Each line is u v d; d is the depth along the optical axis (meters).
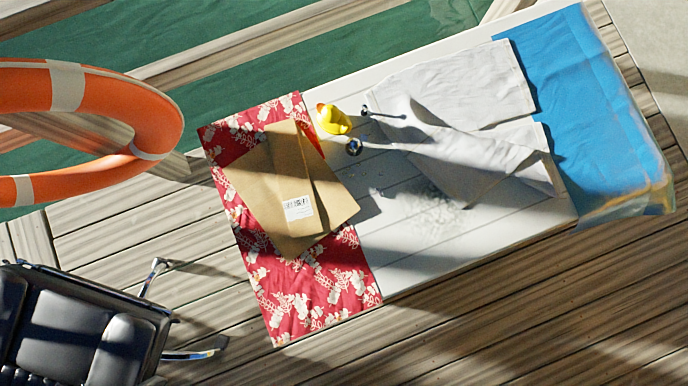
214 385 1.323
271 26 0.906
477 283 1.372
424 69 0.885
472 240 0.837
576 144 0.866
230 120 0.873
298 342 1.346
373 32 2.107
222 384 1.323
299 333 0.809
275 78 2.069
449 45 0.900
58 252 1.385
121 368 0.865
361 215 0.845
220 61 0.938
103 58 2.084
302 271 0.826
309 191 0.840
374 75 0.890
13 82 0.501
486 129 0.872
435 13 2.123
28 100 0.529
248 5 2.129
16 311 0.889
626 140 0.868
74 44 2.095
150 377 0.930
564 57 0.895
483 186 0.847
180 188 1.419
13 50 2.090
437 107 0.873
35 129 0.763
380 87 0.879
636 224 1.402
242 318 1.354
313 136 0.868
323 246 0.834
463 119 0.869
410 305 1.360
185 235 1.394
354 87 0.886
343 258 0.830
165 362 1.333
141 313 0.920
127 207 1.408
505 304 1.363
